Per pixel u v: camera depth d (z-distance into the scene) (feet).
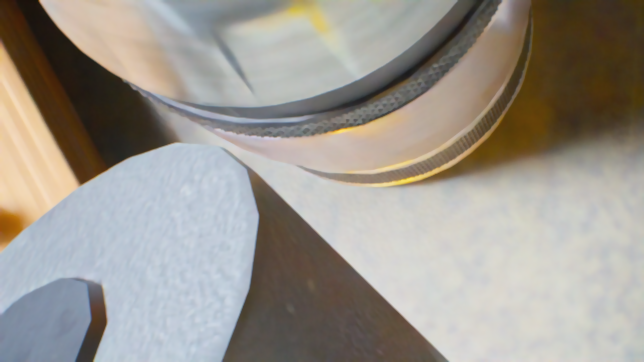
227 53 0.347
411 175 0.616
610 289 0.624
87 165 0.648
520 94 0.643
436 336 0.640
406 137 0.487
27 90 0.631
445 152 0.593
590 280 0.626
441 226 0.645
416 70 0.408
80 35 0.376
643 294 0.620
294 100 0.383
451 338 0.638
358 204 0.655
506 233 0.637
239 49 0.346
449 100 0.468
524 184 0.638
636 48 0.633
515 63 0.576
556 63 0.641
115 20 0.338
